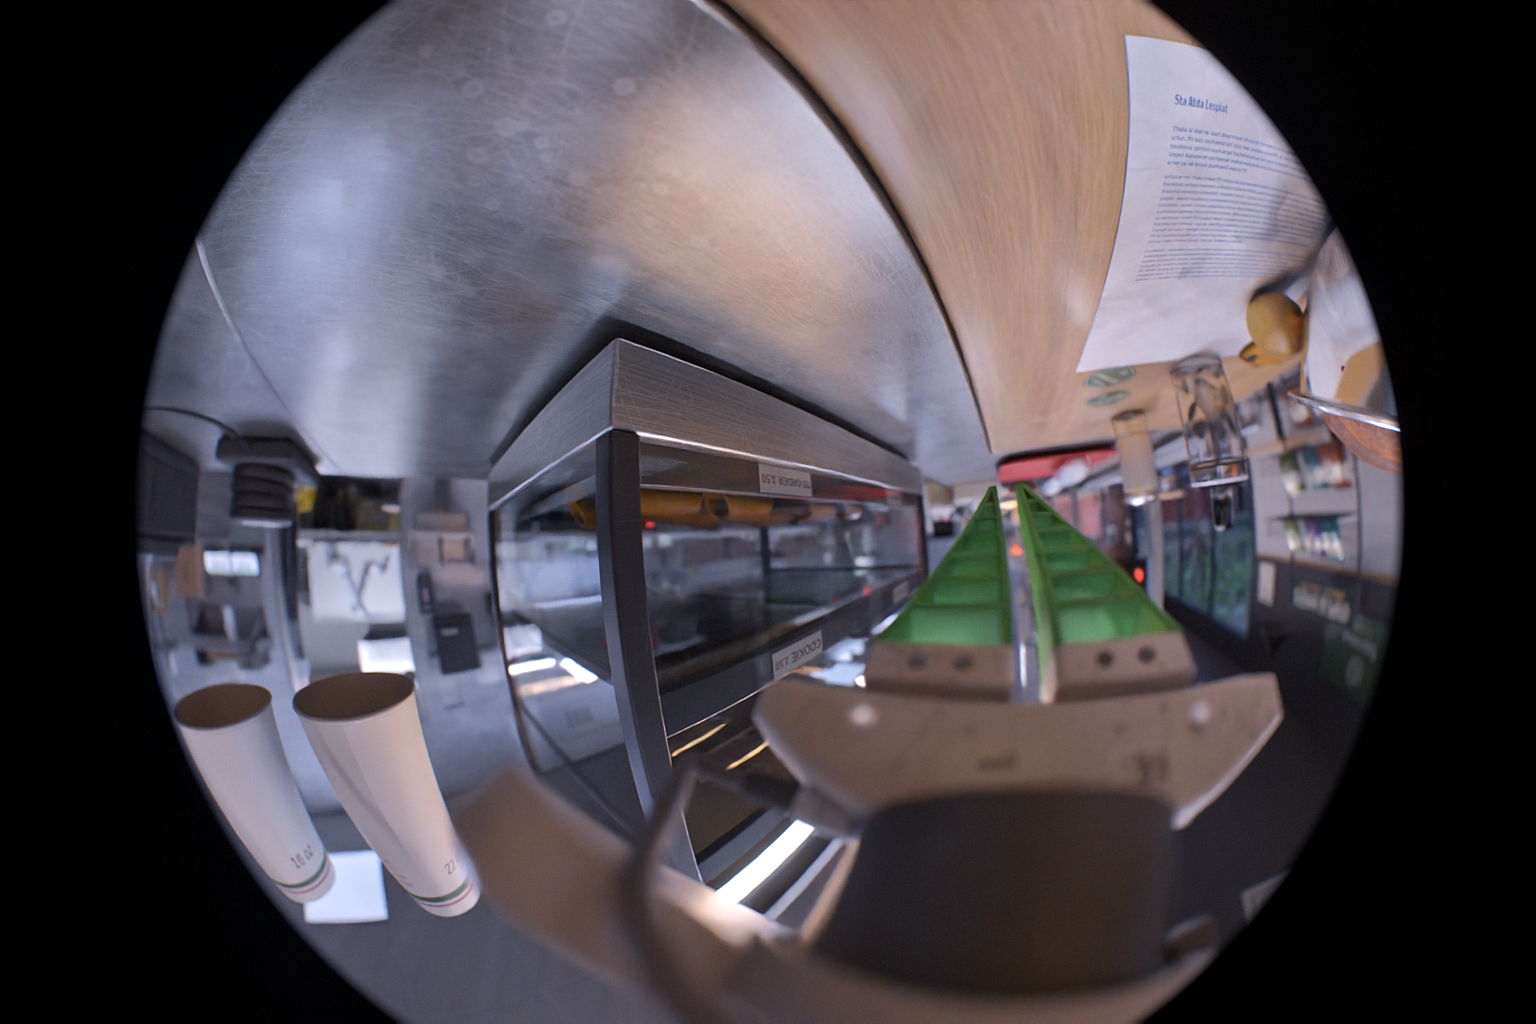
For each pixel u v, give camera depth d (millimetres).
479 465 396
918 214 103
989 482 1038
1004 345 205
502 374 192
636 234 109
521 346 168
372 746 73
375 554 2788
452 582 1760
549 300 136
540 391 231
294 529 934
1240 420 272
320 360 87
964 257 125
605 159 70
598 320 163
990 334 193
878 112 59
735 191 95
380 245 57
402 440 246
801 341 212
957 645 75
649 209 97
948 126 59
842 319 187
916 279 147
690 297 158
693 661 251
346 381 120
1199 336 117
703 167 82
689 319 177
